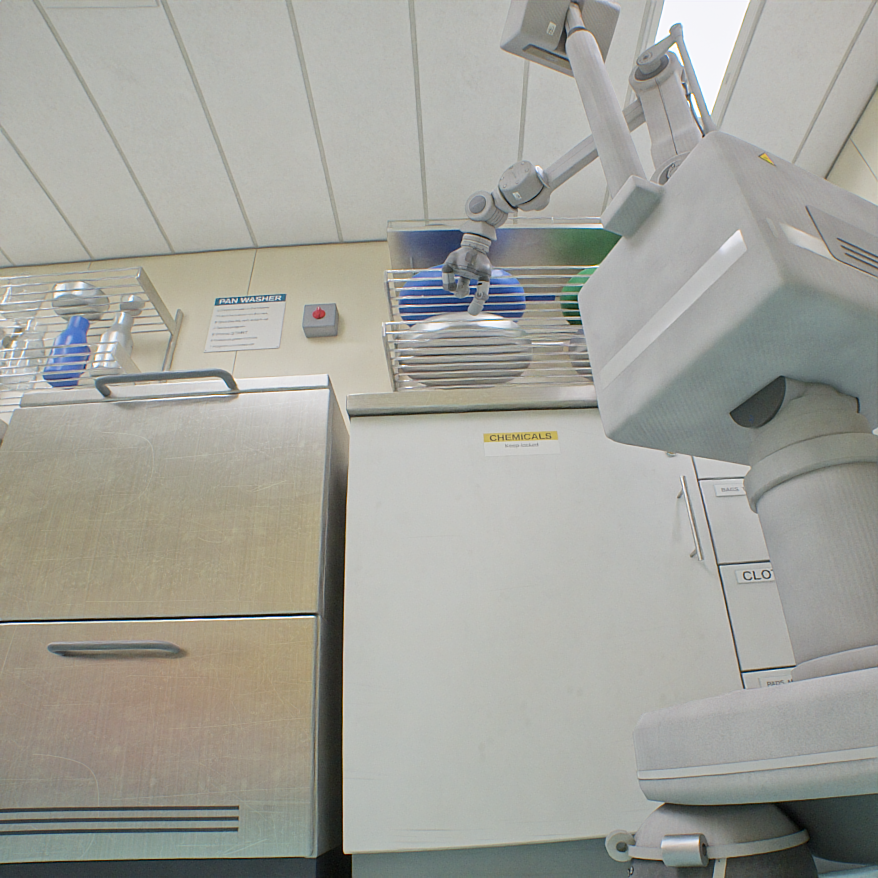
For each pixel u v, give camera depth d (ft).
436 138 5.941
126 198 6.225
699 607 3.275
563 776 2.870
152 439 3.502
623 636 3.194
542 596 3.283
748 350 2.140
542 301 5.834
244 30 4.815
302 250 7.062
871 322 2.024
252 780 2.693
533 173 3.980
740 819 1.680
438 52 5.127
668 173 3.113
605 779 2.866
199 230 6.736
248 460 3.455
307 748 2.770
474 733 2.953
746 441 2.765
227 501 3.334
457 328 5.242
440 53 5.137
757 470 2.282
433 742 2.927
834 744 1.442
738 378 2.299
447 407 3.759
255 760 2.734
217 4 4.615
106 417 3.564
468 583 3.304
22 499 3.298
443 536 3.423
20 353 6.292
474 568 3.344
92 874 2.582
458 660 3.116
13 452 3.437
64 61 4.902
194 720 2.803
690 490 3.598
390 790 2.817
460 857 2.868
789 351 2.154
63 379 5.415
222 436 3.522
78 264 6.931
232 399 3.642
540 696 3.044
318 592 3.132
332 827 2.976
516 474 3.612
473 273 4.293
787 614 2.134
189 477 3.395
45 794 2.614
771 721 1.550
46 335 6.414
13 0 4.486
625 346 2.619
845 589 1.925
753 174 2.137
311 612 3.080
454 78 5.364
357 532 3.418
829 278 1.969
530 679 3.082
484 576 3.325
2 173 5.787
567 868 2.856
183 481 3.382
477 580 3.313
